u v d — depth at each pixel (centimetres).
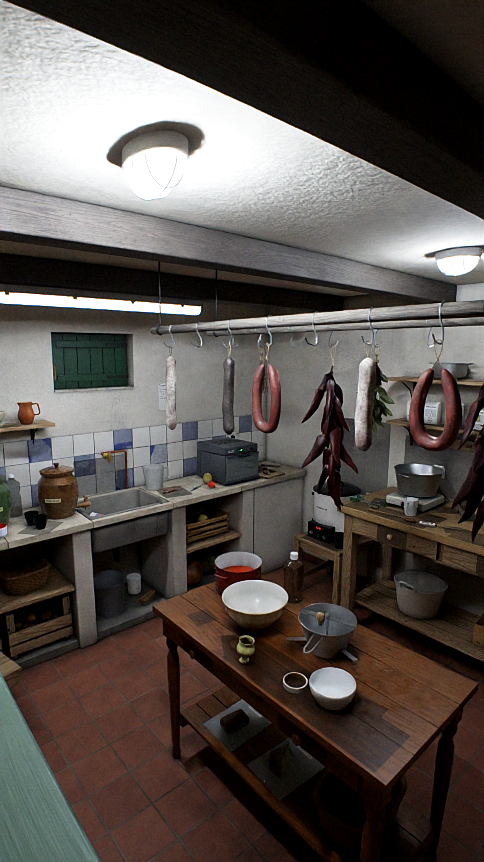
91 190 124.9
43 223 127.2
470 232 165.6
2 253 200.7
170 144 91.6
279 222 156.9
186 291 265.3
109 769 201.9
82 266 224.4
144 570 363.4
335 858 144.1
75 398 317.4
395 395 334.7
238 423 416.9
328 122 64.6
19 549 304.2
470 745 213.7
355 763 119.1
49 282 215.2
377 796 118.3
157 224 150.3
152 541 348.1
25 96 77.4
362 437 119.2
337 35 53.2
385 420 343.1
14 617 292.5
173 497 329.5
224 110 83.4
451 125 72.8
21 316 287.8
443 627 278.4
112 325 328.5
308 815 159.3
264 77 53.8
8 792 31.5
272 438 437.0
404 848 146.7
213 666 170.0
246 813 181.9
